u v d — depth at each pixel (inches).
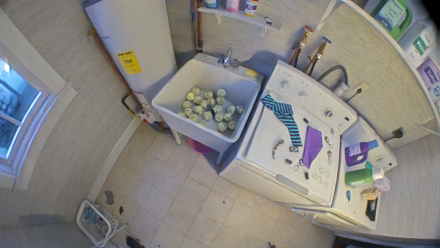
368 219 19.14
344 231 34.23
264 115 27.57
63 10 10.78
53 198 29.22
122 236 48.87
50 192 27.72
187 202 55.50
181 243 49.54
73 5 11.94
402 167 15.44
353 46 13.97
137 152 62.12
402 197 12.68
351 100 24.39
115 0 12.00
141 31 20.43
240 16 20.28
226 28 28.62
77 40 19.44
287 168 23.89
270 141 25.61
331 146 25.59
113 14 14.35
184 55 44.77
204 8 21.66
